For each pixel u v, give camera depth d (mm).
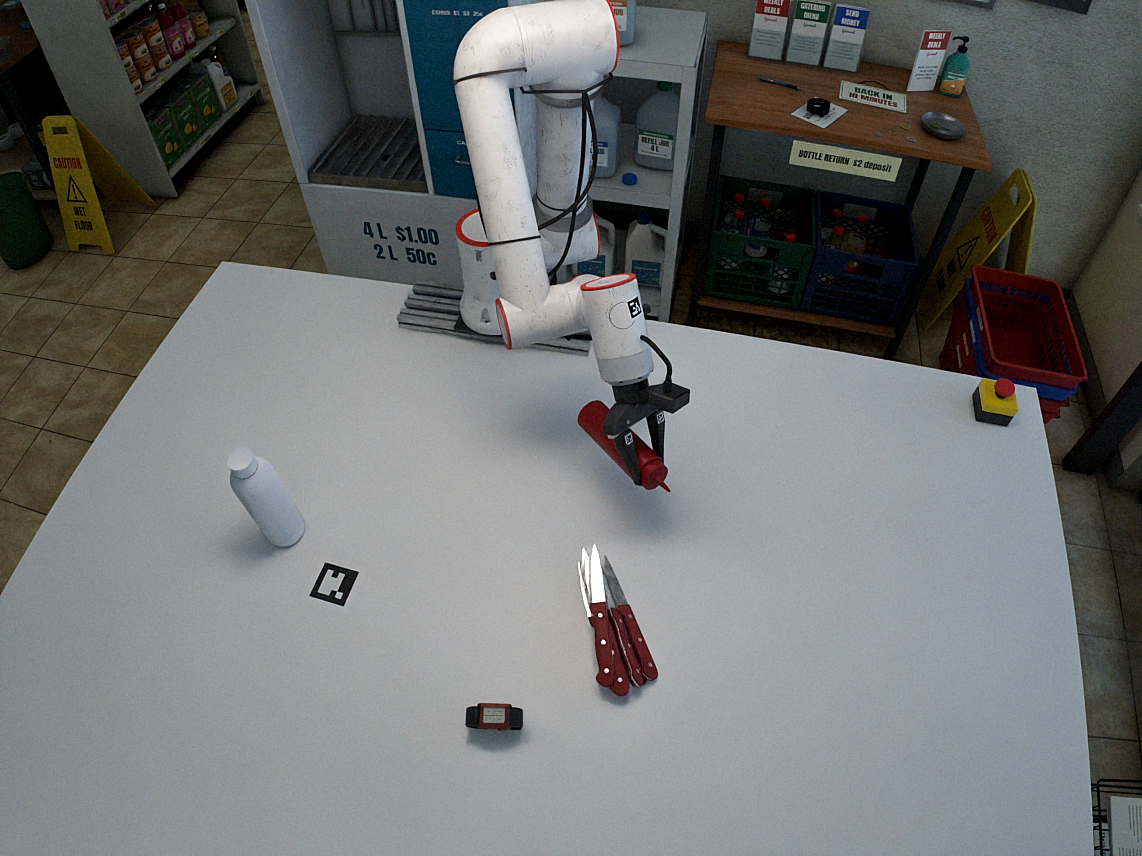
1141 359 2047
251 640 1087
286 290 1579
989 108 2135
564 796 952
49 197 2972
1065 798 911
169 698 1023
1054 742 964
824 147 1873
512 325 1054
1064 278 2554
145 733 987
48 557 1166
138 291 2760
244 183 3201
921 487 1250
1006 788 929
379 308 1536
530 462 1292
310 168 2179
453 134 1950
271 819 922
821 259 2237
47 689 1017
